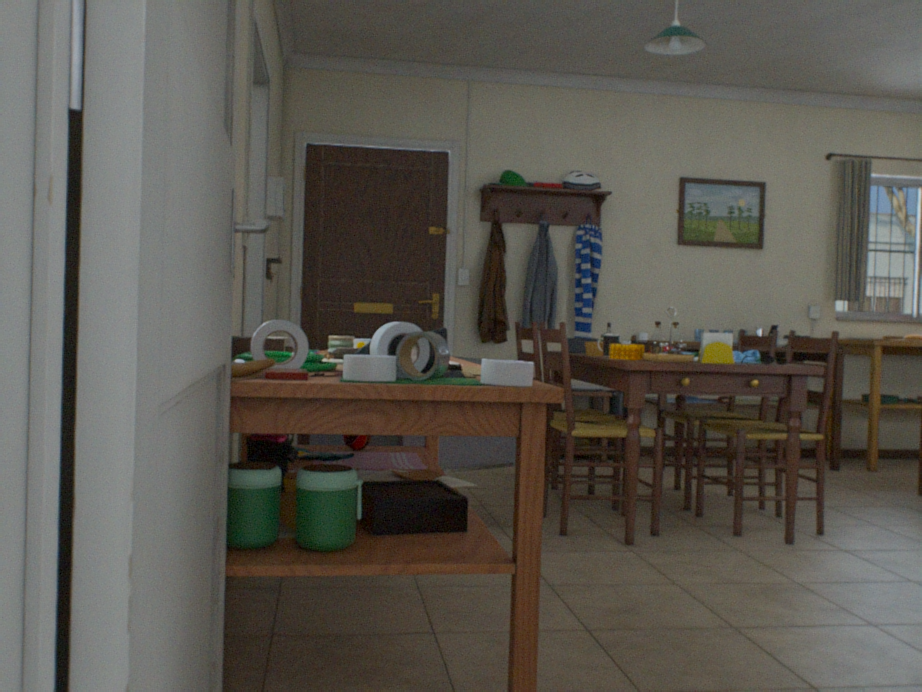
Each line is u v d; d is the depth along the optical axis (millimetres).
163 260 720
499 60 5884
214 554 1422
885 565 3497
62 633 1163
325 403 1682
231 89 1421
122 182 603
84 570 604
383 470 2777
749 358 4036
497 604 2847
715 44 5416
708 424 4233
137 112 603
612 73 6098
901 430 6621
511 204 6133
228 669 2249
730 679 2291
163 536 854
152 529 701
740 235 6391
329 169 5968
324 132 5960
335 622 2626
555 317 6079
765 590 3100
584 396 6262
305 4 4960
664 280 6327
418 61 5962
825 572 3364
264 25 4187
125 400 607
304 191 5975
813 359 6223
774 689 2239
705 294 6375
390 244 6038
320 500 1755
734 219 6382
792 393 3758
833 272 6514
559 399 1707
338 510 1764
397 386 1661
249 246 4498
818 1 4667
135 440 612
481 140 6114
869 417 5961
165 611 883
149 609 698
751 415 6447
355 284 5999
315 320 5966
